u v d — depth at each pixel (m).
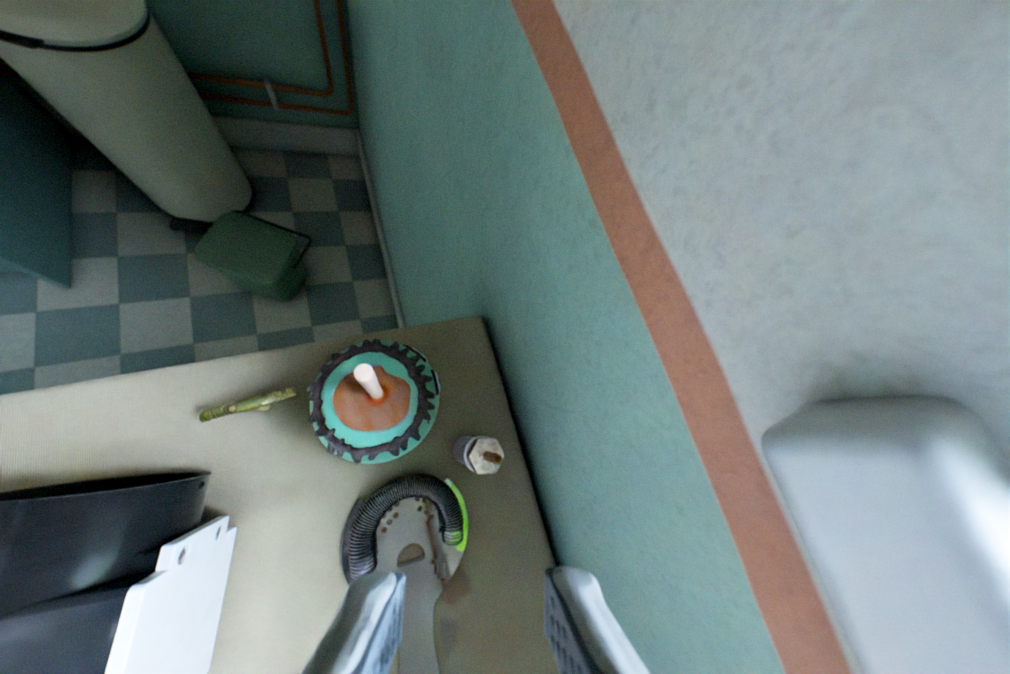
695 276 0.109
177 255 0.948
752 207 0.090
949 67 0.058
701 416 0.117
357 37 0.777
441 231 0.404
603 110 0.132
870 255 0.071
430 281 0.529
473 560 0.230
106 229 0.902
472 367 0.276
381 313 1.129
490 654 0.216
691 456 0.125
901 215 0.066
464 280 0.354
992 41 0.054
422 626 0.204
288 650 0.180
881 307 0.071
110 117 0.650
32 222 0.767
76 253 0.861
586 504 0.205
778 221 0.085
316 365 0.230
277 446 0.207
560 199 0.169
